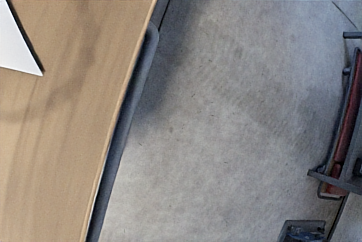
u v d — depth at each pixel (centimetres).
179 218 125.0
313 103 154.7
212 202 132.0
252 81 130.8
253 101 133.0
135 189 112.8
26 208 15.6
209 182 129.1
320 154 166.3
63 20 15.0
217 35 118.2
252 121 134.7
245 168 137.8
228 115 127.6
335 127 170.0
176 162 119.4
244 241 147.8
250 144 136.6
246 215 144.3
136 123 108.5
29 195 15.6
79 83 16.1
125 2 16.5
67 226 17.1
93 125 16.9
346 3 160.0
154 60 107.5
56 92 15.5
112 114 17.4
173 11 107.4
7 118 14.4
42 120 15.4
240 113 130.5
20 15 13.7
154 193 117.1
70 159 16.6
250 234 148.9
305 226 173.7
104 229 109.3
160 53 108.1
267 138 141.3
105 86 16.9
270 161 145.3
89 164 17.2
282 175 151.9
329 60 156.8
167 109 113.4
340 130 157.5
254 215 147.3
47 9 14.4
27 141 15.2
